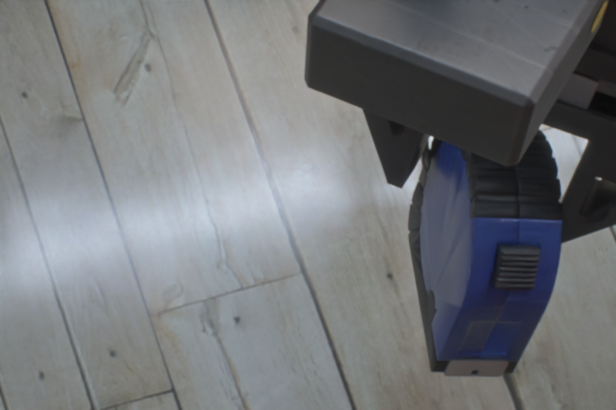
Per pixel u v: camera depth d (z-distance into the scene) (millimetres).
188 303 719
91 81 747
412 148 413
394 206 738
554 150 750
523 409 713
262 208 734
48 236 725
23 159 735
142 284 721
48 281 719
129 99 746
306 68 279
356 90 276
